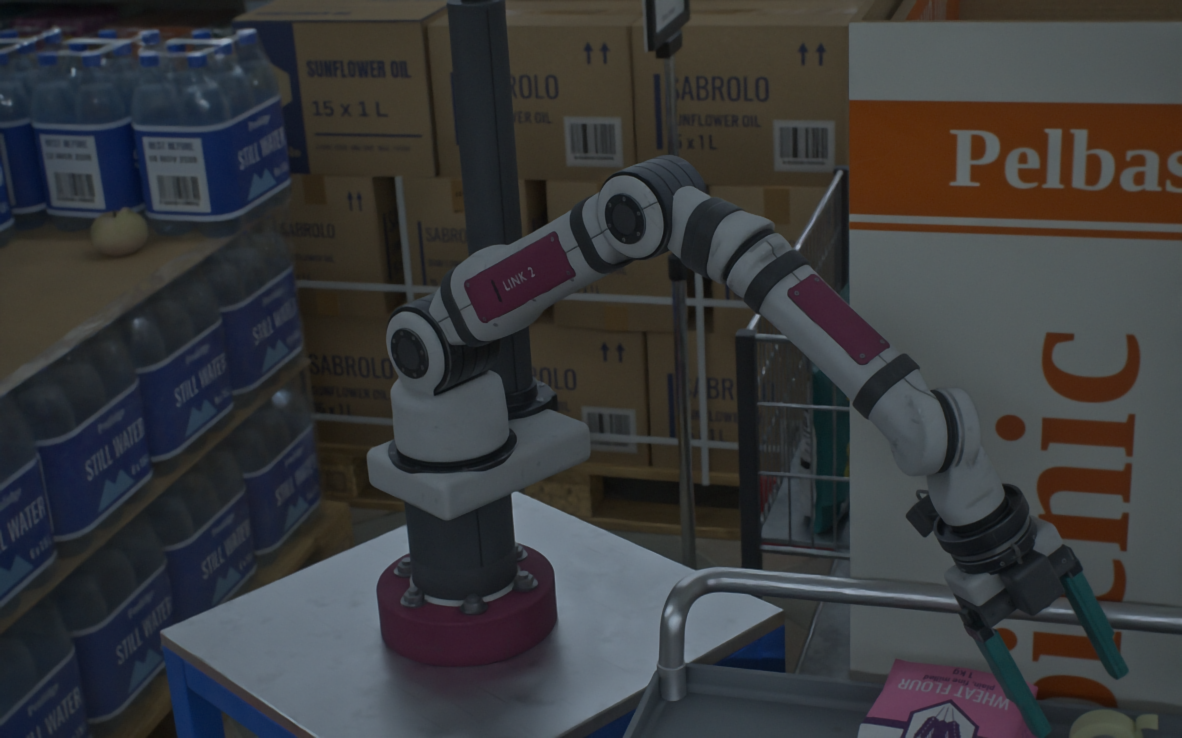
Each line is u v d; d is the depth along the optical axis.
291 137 3.569
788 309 1.302
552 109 3.388
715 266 1.334
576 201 3.439
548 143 3.417
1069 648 1.563
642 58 3.300
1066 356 1.466
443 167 3.501
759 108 3.269
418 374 1.582
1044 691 1.586
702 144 3.327
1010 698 1.332
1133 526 1.504
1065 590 1.336
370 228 3.591
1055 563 1.303
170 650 1.733
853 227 1.477
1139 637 1.540
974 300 1.471
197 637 1.720
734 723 1.473
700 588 1.521
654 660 1.631
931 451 1.247
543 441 1.650
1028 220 1.433
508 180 1.637
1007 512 1.282
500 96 1.607
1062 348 1.464
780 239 1.325
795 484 2.562
